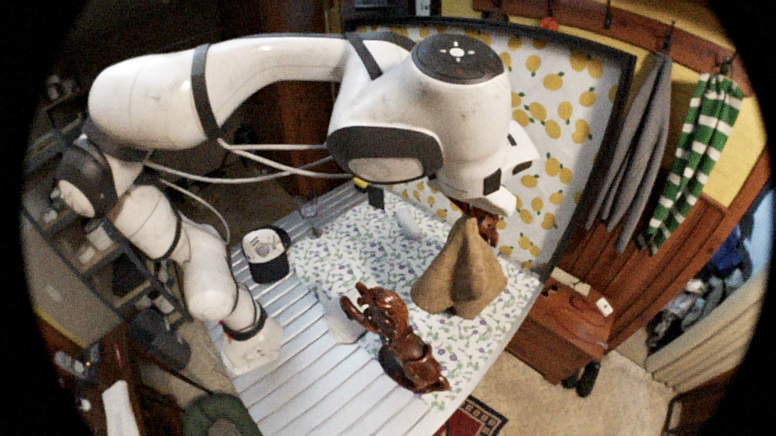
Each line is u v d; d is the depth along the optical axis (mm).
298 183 2134
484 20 543
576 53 453
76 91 894
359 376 624
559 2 655
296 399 562
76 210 173
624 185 683
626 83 387
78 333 549
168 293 1252
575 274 1182
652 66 542
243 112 2953
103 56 1301
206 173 2922
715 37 313
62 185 149
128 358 532
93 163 171
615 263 978
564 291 1113
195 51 185
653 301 859
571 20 666
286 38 242
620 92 403
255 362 623
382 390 595
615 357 1165
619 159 679
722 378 555
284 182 2369
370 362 667
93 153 167
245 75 236
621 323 1040
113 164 203
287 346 682
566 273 1185
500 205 354
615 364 1129
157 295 1253
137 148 243
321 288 845
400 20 719
